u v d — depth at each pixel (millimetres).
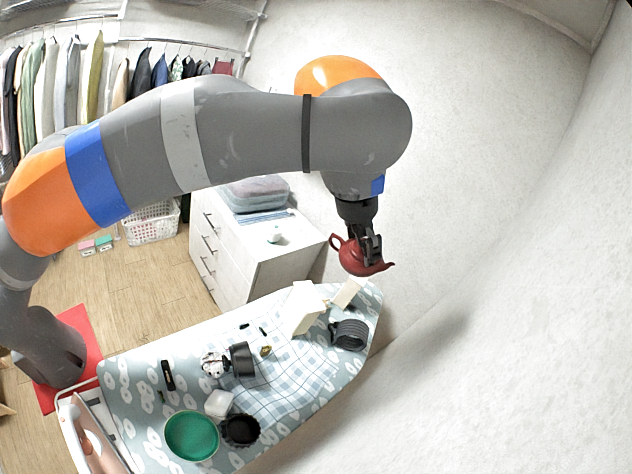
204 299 1584
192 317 1440
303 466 299
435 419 180
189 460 277
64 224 135
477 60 497
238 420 426
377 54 763
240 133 185
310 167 224
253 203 1139
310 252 1229
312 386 563
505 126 527
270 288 1210
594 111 148
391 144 216
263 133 187
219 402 403
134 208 199
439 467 104
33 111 453
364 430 302
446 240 808
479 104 567
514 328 185
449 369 266
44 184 106
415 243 910
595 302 74
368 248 384
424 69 658
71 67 515
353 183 300
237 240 1049
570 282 124
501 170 588
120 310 1219
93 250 1371
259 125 183
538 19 213
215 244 1264
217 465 327
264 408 476
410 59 677
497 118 538
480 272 563
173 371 458
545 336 120
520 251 337
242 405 463
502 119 525
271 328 664
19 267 154
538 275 206
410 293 974
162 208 1966
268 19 1110
